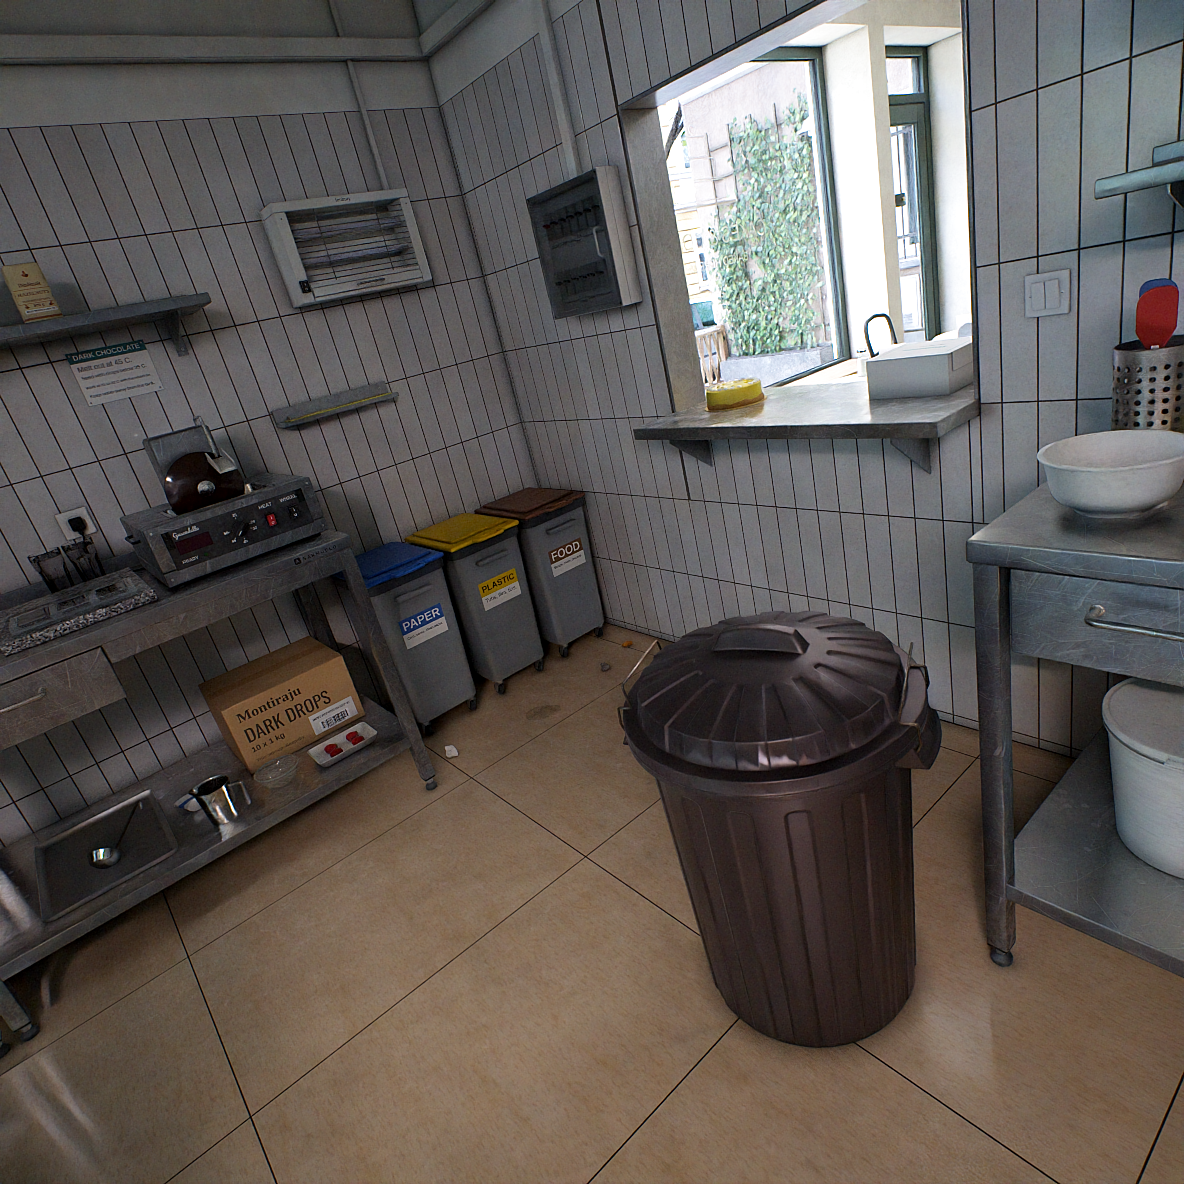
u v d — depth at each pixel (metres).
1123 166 1.382
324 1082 1.548
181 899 2.218
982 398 1.742
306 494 2.144
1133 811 1.317
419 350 2.912
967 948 1.504
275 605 2.716
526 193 2.640
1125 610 1.016
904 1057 1.335
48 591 2.261
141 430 2.370
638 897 1.825
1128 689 1.371
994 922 1.418
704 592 2.786
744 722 1.144
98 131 2.187
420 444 2.975
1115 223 1.425
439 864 2.104
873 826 1.194
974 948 1.501
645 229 2.310
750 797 1.113
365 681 2.983
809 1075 1.343
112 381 2.300
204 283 2.417
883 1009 1.366
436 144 2.828
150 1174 1.447
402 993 1.715
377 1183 1.337
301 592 2.713
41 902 1.950
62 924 1.874
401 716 2.344
